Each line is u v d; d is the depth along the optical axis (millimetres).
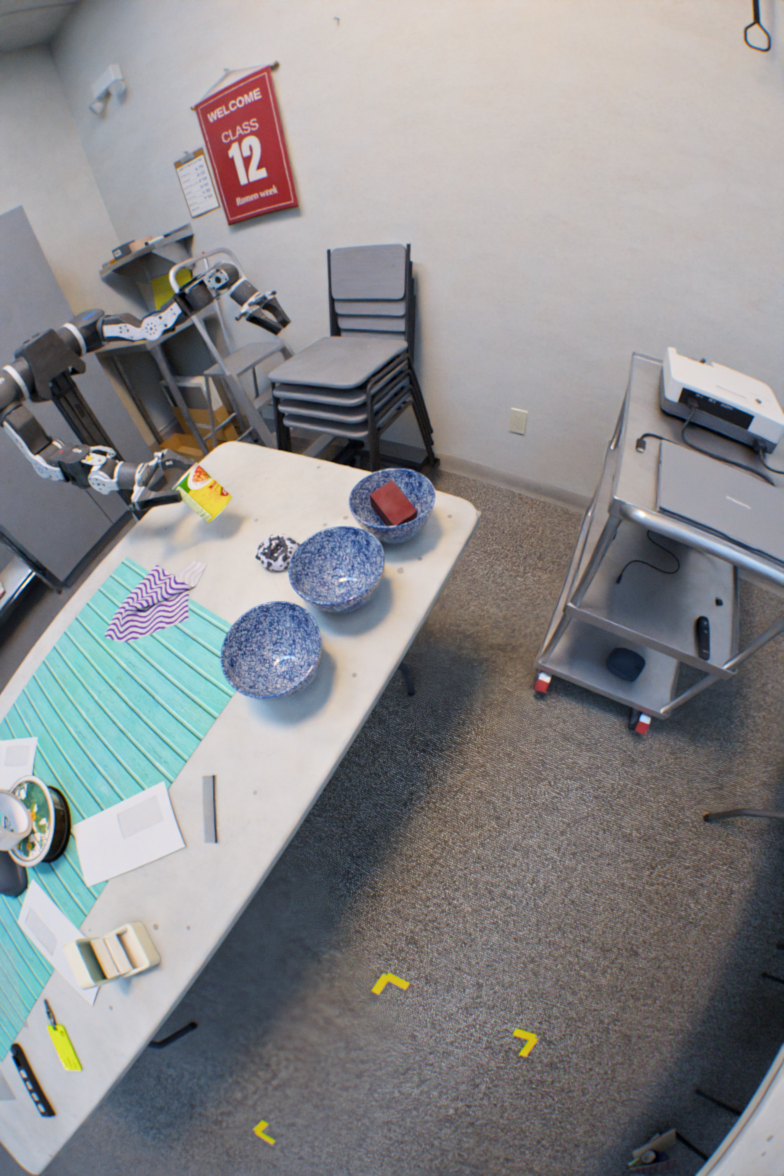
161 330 730
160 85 619
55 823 437
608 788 1009
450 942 831
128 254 1332
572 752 1097
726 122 271
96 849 442
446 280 1128
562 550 1539
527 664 1292
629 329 937
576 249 826
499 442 1606
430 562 672
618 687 1018
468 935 836
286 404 1330
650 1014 551
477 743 1169
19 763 533
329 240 1166
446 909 892
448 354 1385
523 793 1055
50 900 384
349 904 932
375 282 1161
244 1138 406
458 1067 579
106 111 717
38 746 553
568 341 1092
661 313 833
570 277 910
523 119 553
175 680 604
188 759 525
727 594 775
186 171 1016
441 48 422
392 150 780
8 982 275
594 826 953
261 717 553
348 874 987
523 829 993
